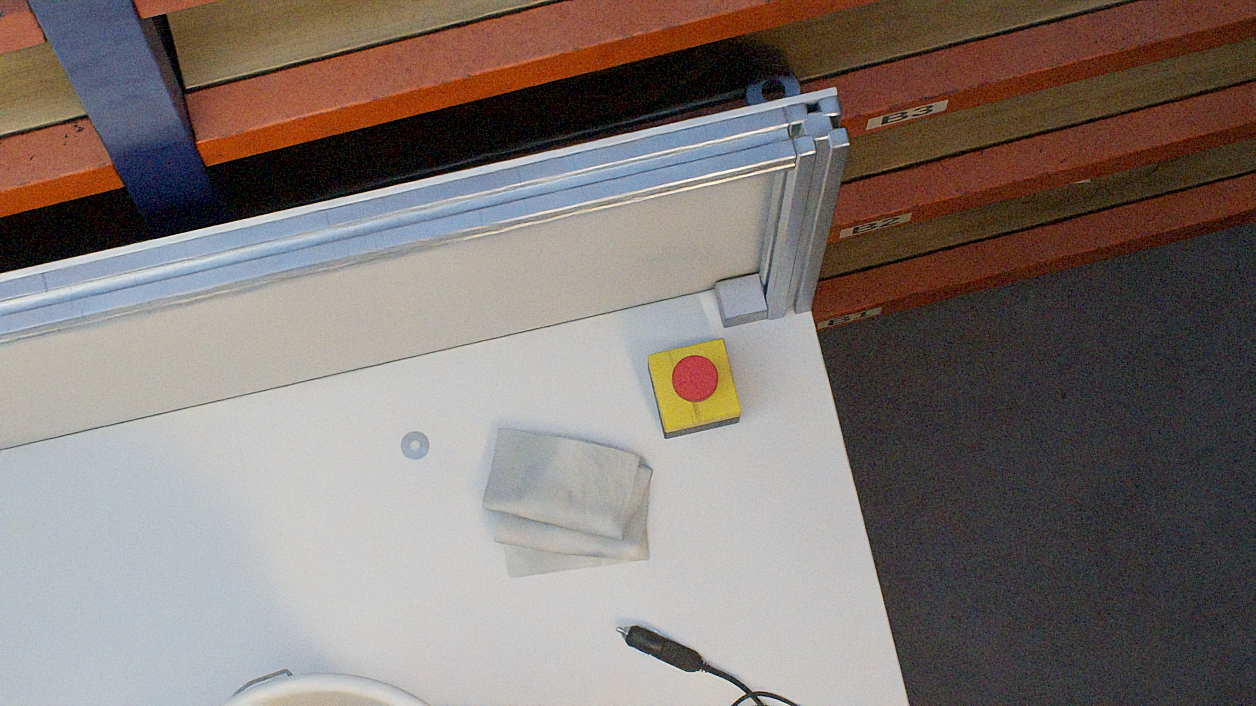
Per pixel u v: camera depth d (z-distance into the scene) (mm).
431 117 3124
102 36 2401
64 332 2756
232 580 3268
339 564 3270
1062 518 4023
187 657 3254
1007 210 3950
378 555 3272
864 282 3935
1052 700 3982
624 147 2749
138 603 3264
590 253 3077
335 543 3274
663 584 3266
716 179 2769
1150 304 4072
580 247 3048
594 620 3260
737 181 2779
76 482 3286
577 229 2985
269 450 3291
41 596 3265
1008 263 3939
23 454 3291
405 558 3271
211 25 2725
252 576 3268
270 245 2744
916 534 4020
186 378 3186
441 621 3260
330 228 2738
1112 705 3981
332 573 3269
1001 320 4068
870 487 4030
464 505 3281
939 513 4024
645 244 3091
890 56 3134
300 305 3020
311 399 3301
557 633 3257
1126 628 3998
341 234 2745
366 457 3290
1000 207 3951
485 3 2728
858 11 3142
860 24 3140
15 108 2712
